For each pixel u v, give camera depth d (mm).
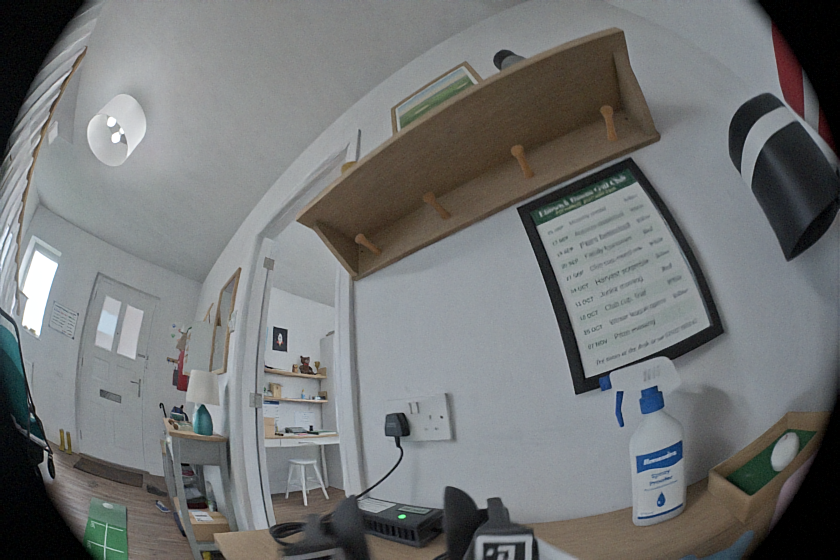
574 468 272
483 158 497
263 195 1757
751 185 151
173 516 688
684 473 127
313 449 2541
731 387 163
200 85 877
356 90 1209
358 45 973
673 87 307
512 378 383
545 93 363
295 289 3145
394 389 504
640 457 173
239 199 1729
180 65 705
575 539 169
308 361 2909
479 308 460
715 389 182
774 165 83
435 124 419
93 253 1366
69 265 1017
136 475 930
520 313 413
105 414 1045
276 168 1573
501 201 484
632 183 343
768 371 117
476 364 427
